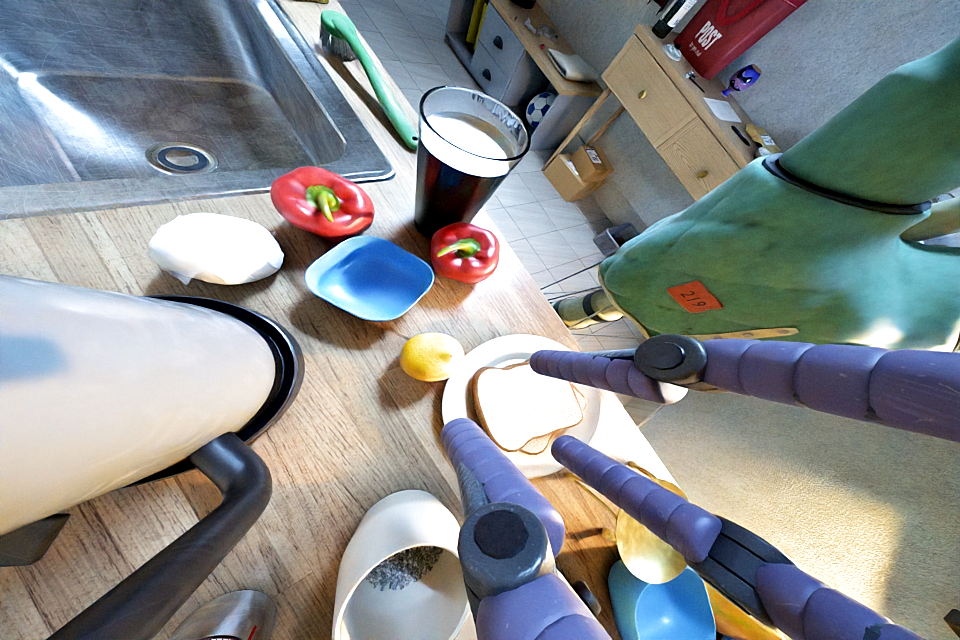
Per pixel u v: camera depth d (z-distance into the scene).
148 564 0.085
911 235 0.292
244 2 0.330
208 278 0.195
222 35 0.400
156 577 0.079
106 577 0.162
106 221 0.212
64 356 0.079
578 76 1.370
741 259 0.291
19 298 0.080
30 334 0.075
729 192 0.307
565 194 1.727
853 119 0.228
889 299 0.258
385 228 0.292
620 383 0.060
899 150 0.212
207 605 0.168
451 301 0.293
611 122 1.494
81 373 0.082
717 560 0.051
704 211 0.326
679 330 0.411
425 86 1.628
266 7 0.320
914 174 0.217
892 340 0.270
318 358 0.234
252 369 0.166
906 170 0.217
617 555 0.274
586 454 0.084
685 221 0.348
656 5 1.171
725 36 0.950
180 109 0.415
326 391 0.229
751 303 0.310
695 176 1.103
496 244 0.251
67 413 0.077
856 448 0.749
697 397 1.276
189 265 0.183
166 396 0.108
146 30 0.369
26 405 0.069
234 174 0.253
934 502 0.572
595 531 0.273
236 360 0.153
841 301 0.268
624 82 1.128
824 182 0.249
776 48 0.989
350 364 0.241
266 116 0.459
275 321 0.226
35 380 0.072
